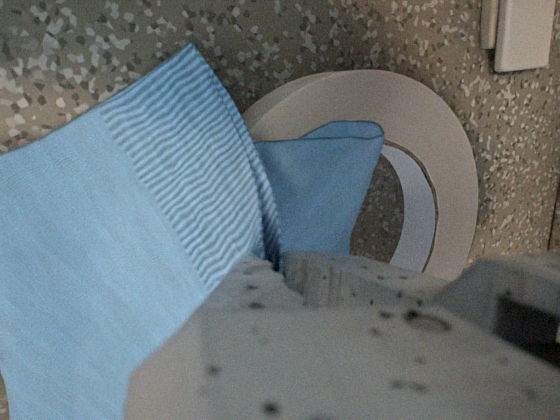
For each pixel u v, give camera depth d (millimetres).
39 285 124
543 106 216
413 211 188
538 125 219
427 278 81
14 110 120
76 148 126
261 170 111
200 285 126
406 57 172
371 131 146
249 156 116
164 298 133
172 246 131
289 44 149
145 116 130
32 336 125
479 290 56
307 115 139
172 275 131
